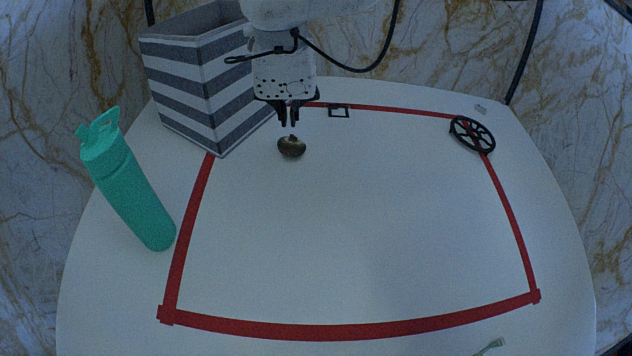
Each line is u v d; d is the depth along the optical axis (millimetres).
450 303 371
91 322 282
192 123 524
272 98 422
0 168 133
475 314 354
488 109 787
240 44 436
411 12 633
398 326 350
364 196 511
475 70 759
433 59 749
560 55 476
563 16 382
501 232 463
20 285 152
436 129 670
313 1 210
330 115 674
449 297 379
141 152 562
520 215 492
